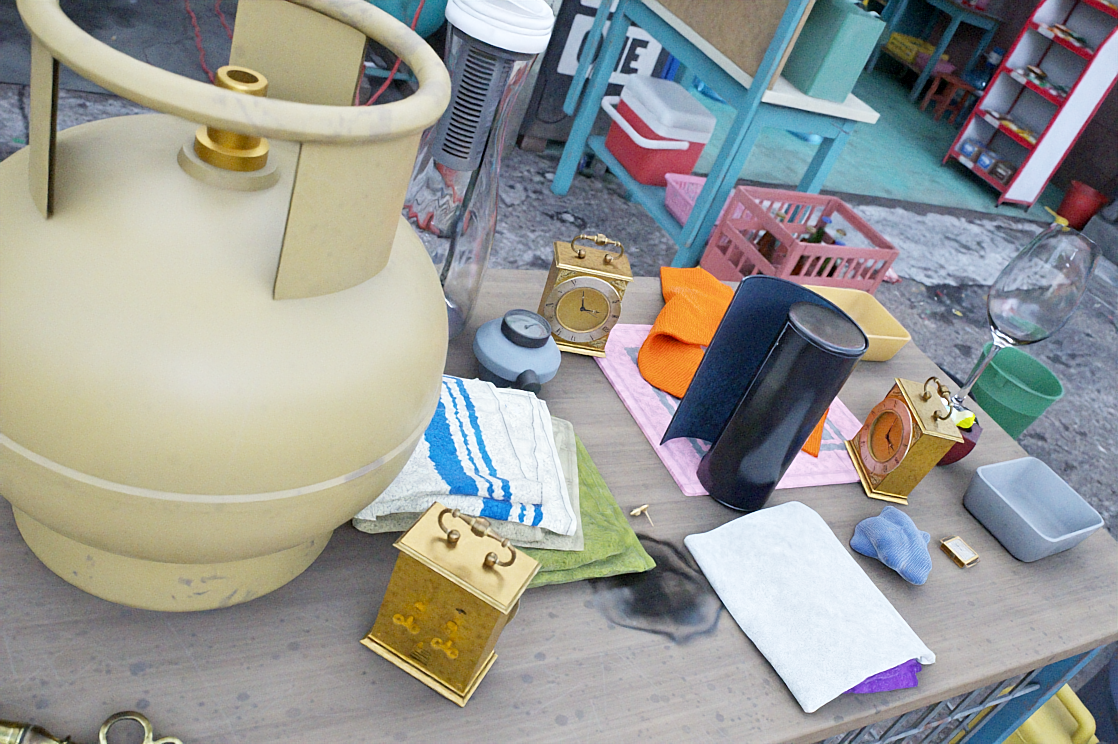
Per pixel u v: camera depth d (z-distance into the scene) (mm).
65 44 339
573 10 3353
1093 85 5109
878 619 664
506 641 572
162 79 338
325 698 501
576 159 3391
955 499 885
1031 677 909
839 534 778
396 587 505
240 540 443
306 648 520
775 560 684
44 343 380
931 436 790
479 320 842
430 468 601
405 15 3316
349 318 432
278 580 542
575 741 534
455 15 642
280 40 498
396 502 576
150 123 468
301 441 420
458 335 812
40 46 362
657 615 632
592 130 3740
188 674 484
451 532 493
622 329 911
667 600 647
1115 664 1856
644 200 3080
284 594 543
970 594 776
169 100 339
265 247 420
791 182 4524
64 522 422
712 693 597
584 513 662
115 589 496
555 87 3535
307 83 511
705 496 755
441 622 503
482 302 868
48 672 457
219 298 398
